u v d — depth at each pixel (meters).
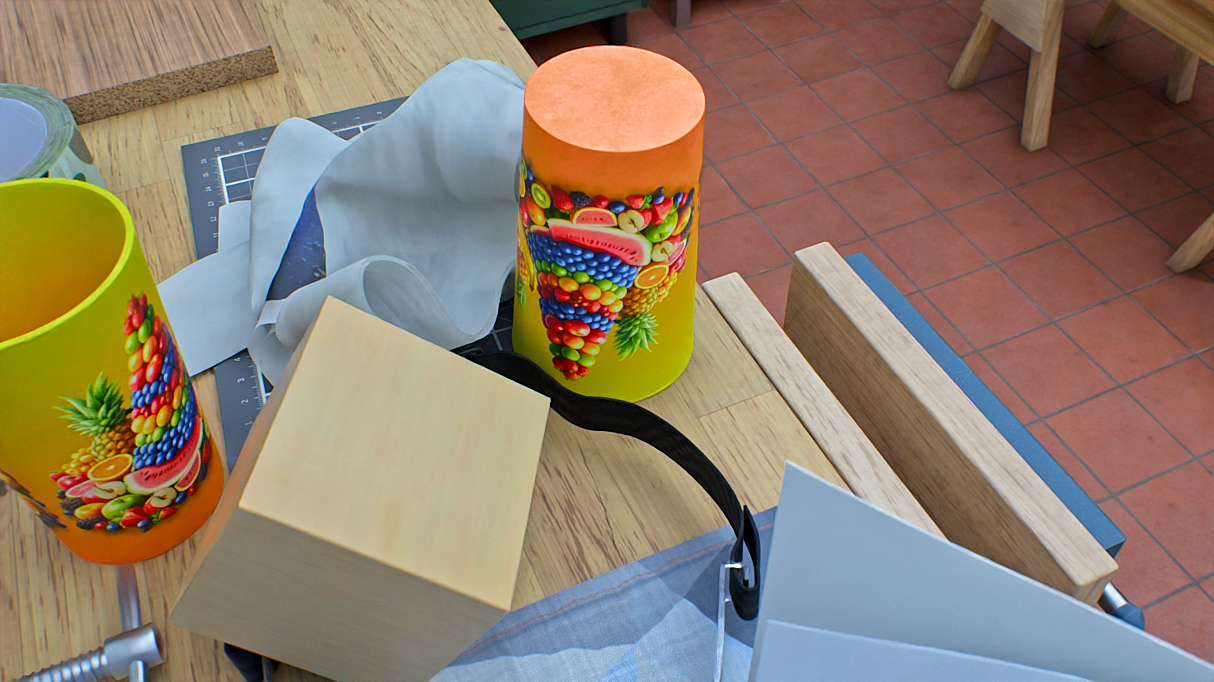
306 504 0.283
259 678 0.352
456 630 0.309
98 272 0.372
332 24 0.652
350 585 0.296
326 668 0.337
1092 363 1.612
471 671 0.358
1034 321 1.675
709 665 0.358
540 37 2.287
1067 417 1.541
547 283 0.400
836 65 2.188
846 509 0.225
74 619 0.376
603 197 0.361
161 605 0.379
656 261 0.387
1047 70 1.893
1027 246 1.796
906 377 0.446
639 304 0.399
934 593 0.226
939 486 0.446
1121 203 1.868
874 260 1.780
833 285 0.485
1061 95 2.097
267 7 0.667
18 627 0.374
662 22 2.318
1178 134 2.002
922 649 0.205
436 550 0.296
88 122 0.585
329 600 0.304
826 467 0.414
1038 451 0.425
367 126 0.572
